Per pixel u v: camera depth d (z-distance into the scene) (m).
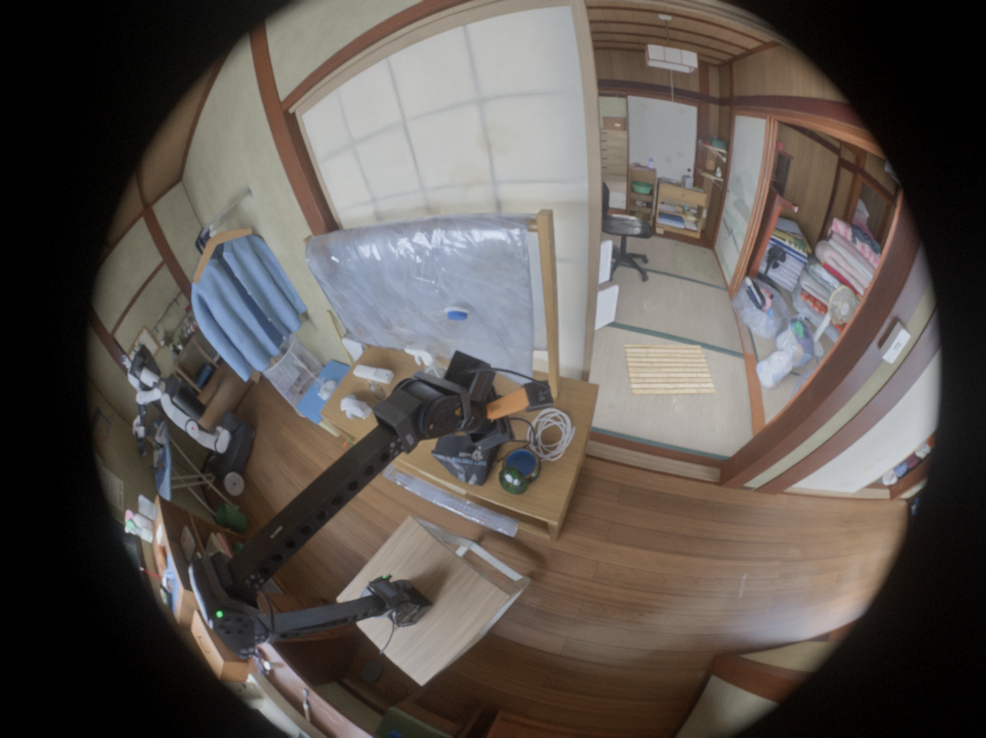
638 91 1.914
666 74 1.567
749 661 0.379
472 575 0.566
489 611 0.501
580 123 0.389
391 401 0.334
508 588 0.593
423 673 0.380
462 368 0.408
